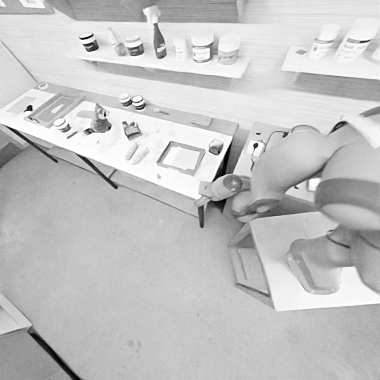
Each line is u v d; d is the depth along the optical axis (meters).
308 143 0.275
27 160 2.604
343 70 0.631
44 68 1.803
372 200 0.192
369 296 0.607
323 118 0.976
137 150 1.235
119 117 1.475
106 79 1.516
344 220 0.227
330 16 0.654
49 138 1.438
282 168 0.310
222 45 0.777
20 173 2.472
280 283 0.658
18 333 1.289
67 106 1.666
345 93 0.834
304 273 0.643
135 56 1.031
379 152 0.207
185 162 1.111
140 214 1.894
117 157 1.222
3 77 1.827
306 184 0.895
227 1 0.747
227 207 1.458
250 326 1.290
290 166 0.294
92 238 1.814
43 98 1.822
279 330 1.259
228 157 1.582
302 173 0.292
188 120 1.343
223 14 0.790
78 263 1.694
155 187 1.800
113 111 1.534
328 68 0.649
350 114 0.899
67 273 1.656
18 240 1.908
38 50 1.600
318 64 0.671
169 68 0.954
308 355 1.175
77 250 1.765
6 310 1.453
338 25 0.613
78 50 1.240
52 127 1.518
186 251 1.630
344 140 0.254
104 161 1.217
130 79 1.388
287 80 0.897
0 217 2.104
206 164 1.093
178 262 1.587
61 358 1.326
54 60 1.618
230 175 0.554
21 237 1.923
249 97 1.067
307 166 0.279
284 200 0.973
